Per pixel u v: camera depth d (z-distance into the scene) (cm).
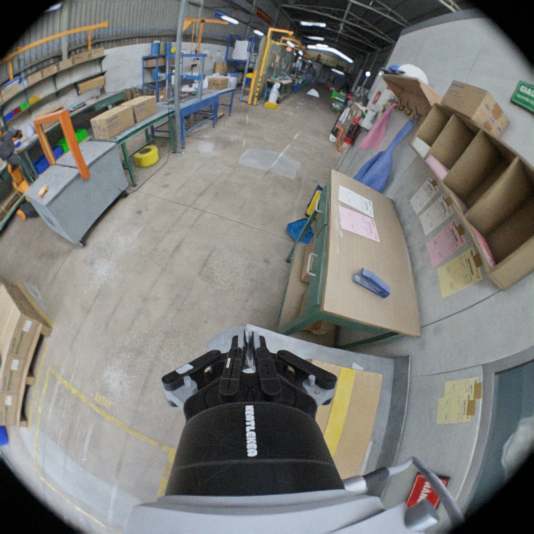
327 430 31.4
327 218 86.2
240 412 6.1
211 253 169.7
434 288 57.0
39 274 109.2
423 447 27.1
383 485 26.7
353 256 67.6
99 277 131.5
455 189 45.6
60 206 95.9
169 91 213.8
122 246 152.3
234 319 143.4
